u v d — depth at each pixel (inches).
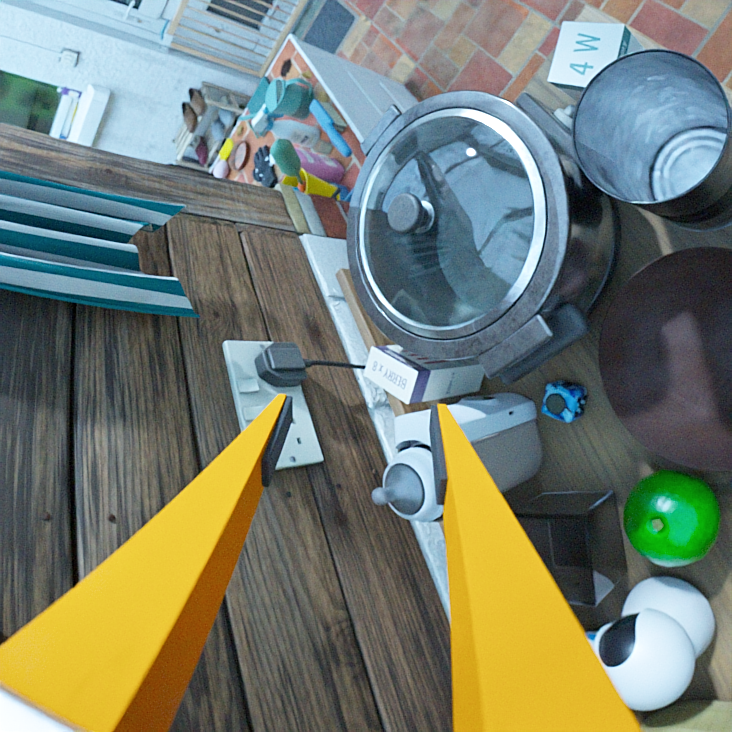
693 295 11.28
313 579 11.81
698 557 6.97
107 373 15.56
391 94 67.01
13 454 11.68
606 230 13.11
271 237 26.80
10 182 18.23
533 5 55.69
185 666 2.02
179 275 21.28
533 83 19.66
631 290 12.31
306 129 52.08
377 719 8.10
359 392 19.83
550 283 11.41
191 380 16.93
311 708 8.14
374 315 17.23
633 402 11.18
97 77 108.34
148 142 123.32
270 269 24.48
